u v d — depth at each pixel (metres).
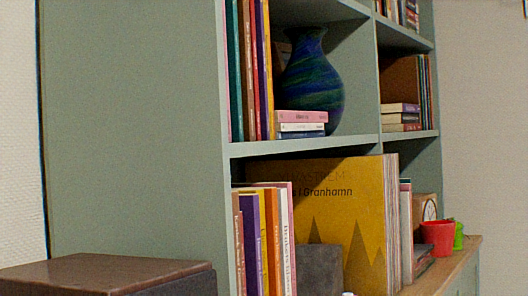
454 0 2.414
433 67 2.413
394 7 1.990
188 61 0.971
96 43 1.032
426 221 2.102
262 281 1.065
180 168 0.980
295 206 1.603
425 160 2.432
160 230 0.995
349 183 1.551
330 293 1.490
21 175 1.047
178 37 0.976
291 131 1.242
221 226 0.956
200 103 0.965
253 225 1.049
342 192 1.558
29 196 1.061
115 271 0.831
